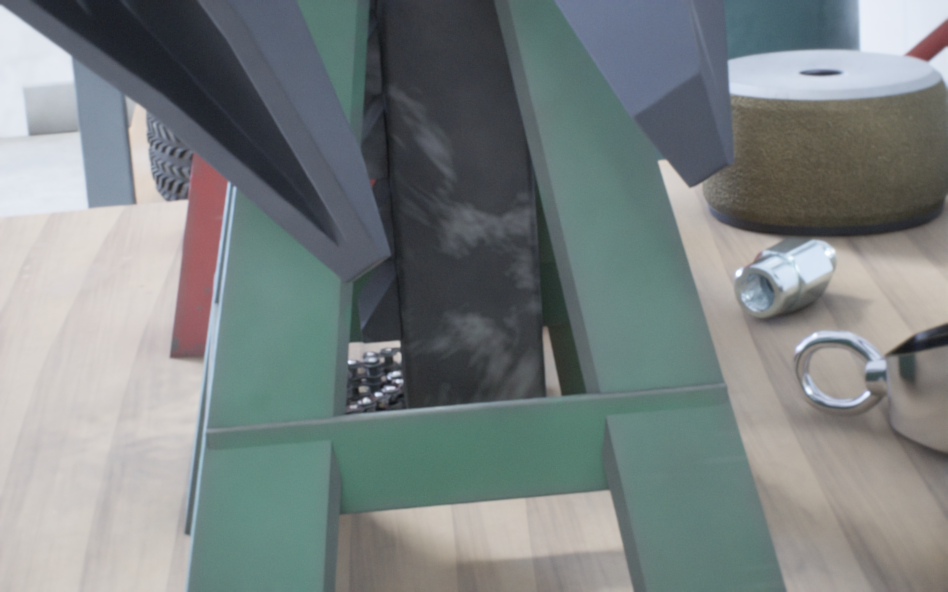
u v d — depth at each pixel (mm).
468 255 601
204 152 348
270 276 559
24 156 4047
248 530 558
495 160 594
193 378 820
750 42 1448
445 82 588
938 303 845
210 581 558
